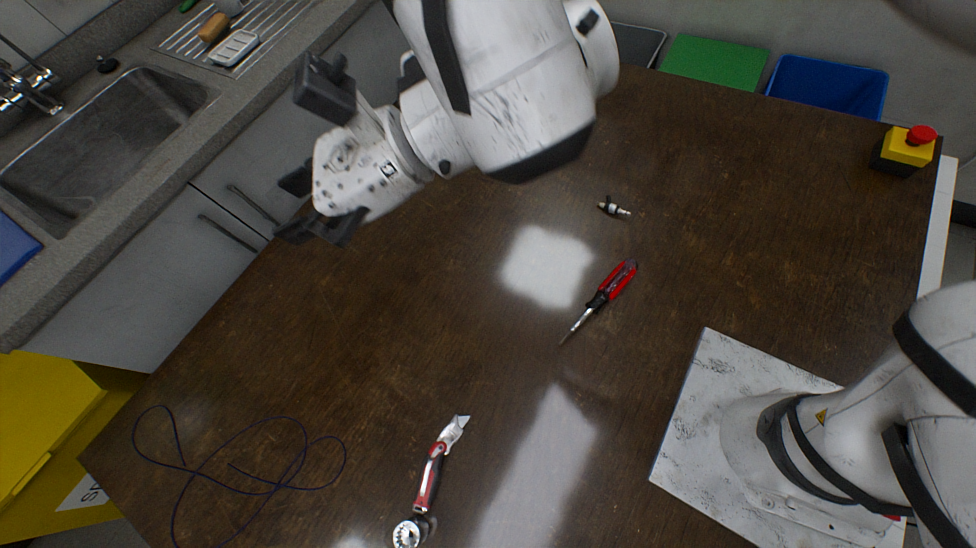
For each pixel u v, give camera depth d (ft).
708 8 4.033
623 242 2.475
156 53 3.259
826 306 2.124
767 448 1.538
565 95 0.700
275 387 2.358
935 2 0.306
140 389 2.480
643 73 3.145
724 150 2.689
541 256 2.512
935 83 3.615
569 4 0.910
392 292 2.545
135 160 3.453
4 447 3.012
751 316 2.155
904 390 0.994
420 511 1.900
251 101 2.782
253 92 2.810
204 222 2.885
